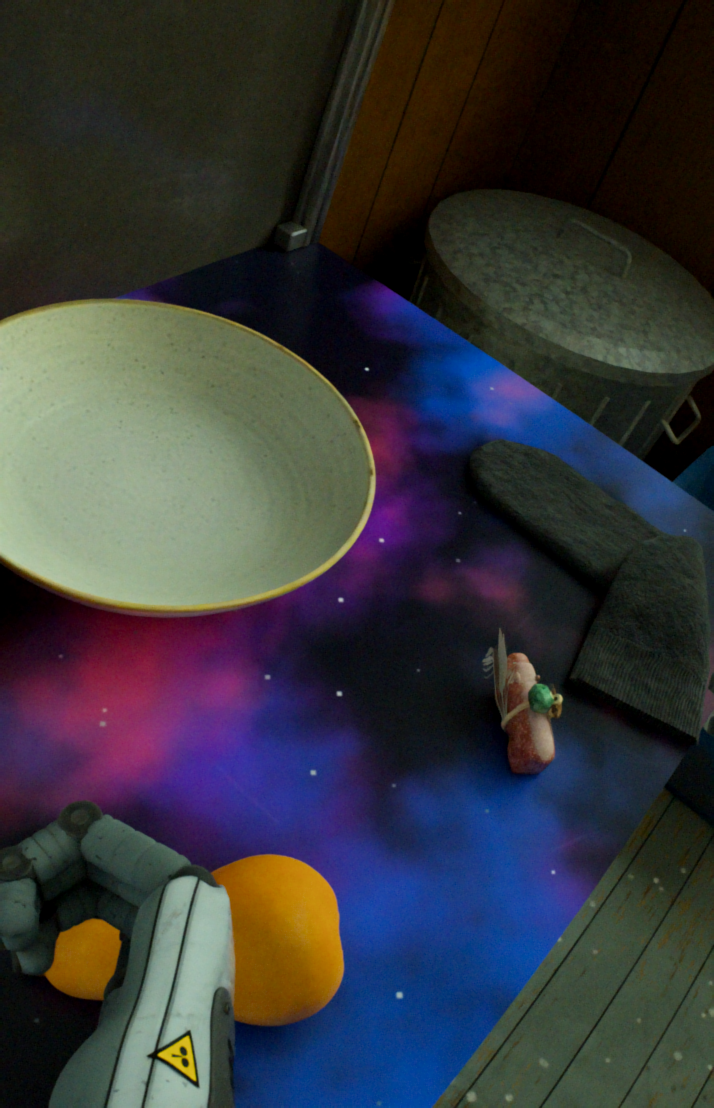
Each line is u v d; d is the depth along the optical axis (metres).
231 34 0.633
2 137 0.540
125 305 0.634
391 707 0.527
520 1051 1.143
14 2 0.484
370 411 0.706
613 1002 1.222
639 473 0.745
